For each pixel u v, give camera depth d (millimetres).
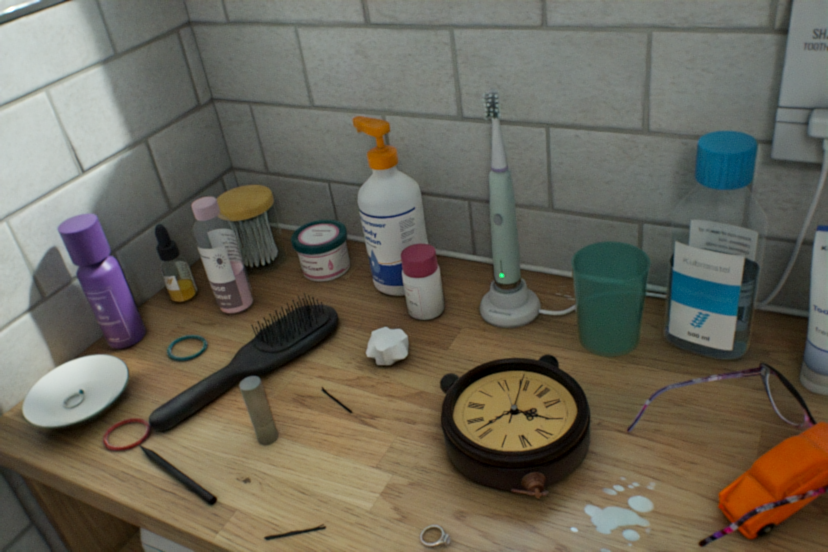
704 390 690
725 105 685
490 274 894
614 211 800
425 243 864
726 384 693
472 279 890
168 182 949
